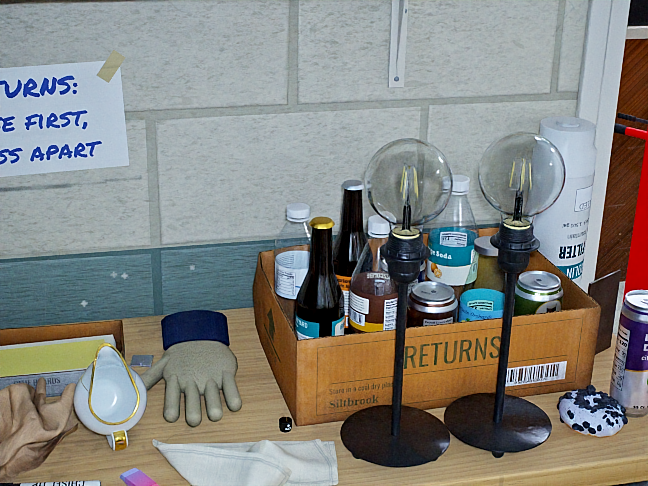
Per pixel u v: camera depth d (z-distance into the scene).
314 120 1.526
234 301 1.609
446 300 1.352
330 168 1.561
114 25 1.409
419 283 1.390
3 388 1.335
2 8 1.368
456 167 1.606
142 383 1.236
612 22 1.557
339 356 1.278
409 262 1.143
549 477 1.237
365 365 1.293
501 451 1.232
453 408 1.315
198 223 1.546
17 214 1.481
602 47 1.569
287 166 1.544
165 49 1.437
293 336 1.270
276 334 1.368
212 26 1.439
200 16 1.430
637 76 3.530
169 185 1.514
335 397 1.300
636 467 1.261
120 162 1.483
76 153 1.464
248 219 1.562
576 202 1.518
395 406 1.240
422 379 1.323
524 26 1.542
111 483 1.191
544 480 1.237
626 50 3.483
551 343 1.353
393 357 1.299
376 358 1.293
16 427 1.221
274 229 1.578
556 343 1.355
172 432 1.287
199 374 1.365
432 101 1.557
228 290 1.600
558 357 1.365
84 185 1.486
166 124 1.478
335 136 1.543
